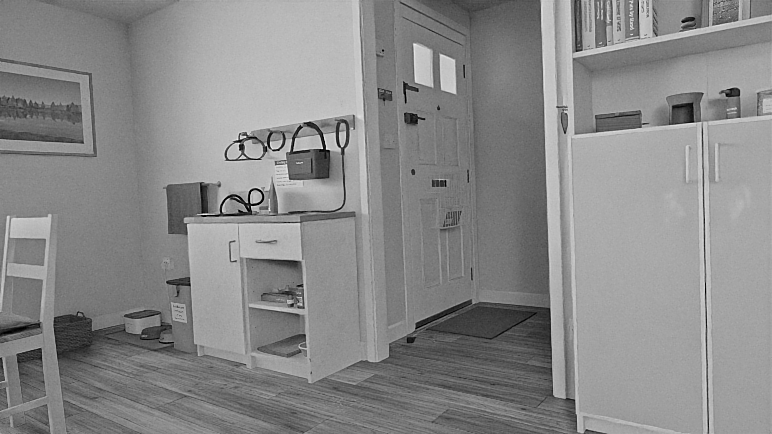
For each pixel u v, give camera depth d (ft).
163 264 12.156
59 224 11.485
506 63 12.623
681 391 5.281
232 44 10.555
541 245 12.374
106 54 12.380
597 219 5.662
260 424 6.558
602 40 5.680
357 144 8.811
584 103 6.188
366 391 7.513
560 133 6.816
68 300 11.615
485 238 13.213
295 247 7.879
